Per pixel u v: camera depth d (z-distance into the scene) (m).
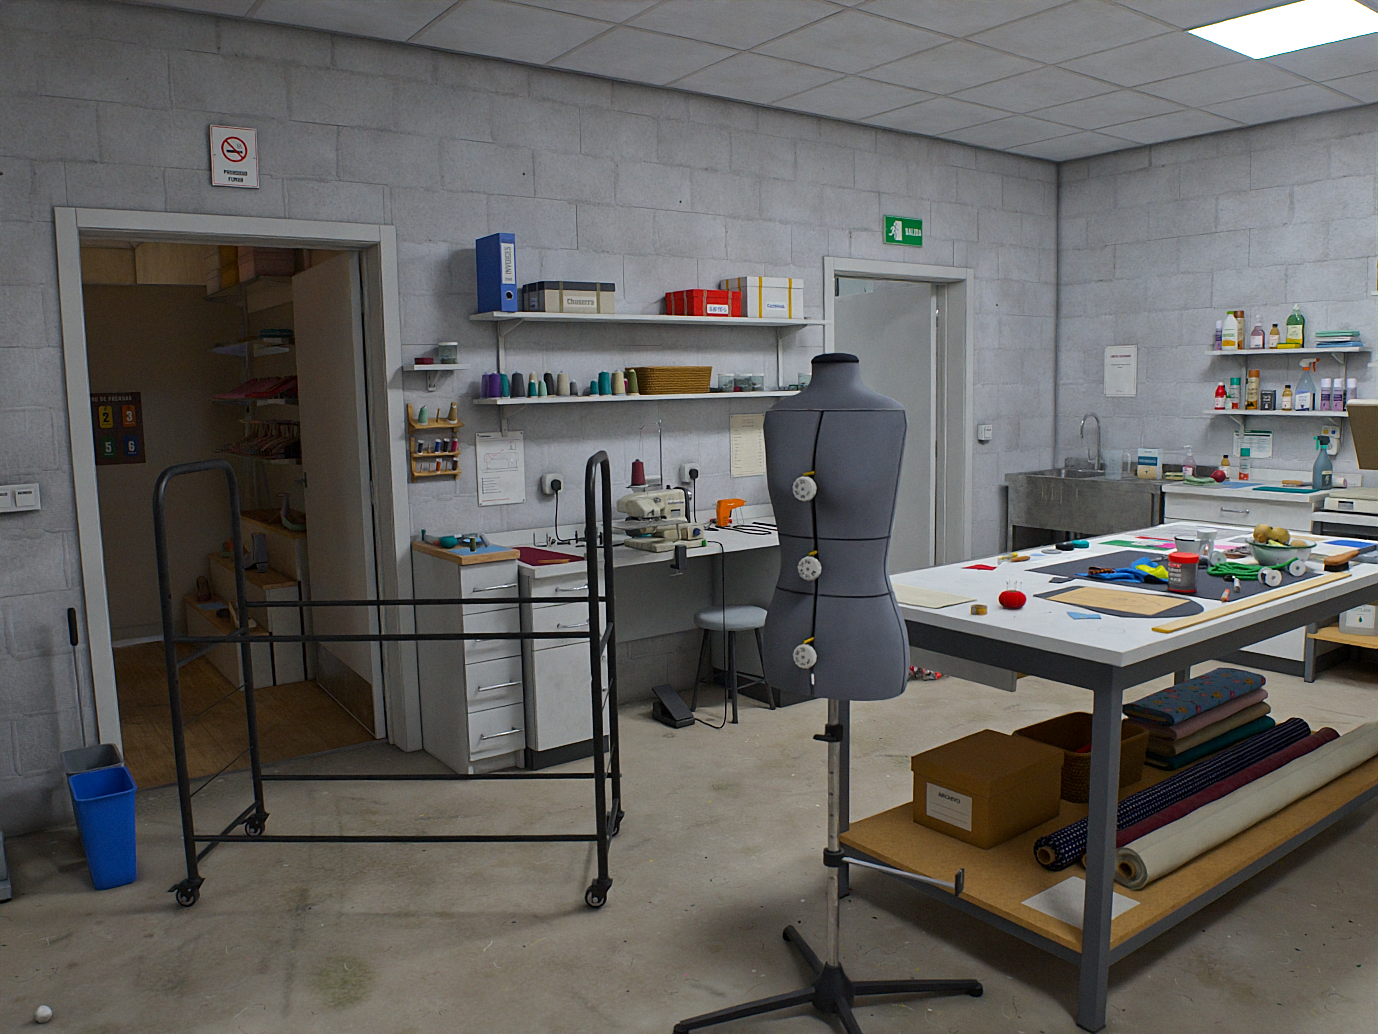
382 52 3.942
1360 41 4.016
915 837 2.900
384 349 4.052
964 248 5.981
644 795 3.762
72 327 3.406
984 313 6.131
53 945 2.730
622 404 4.720
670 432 4.888
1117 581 2.867
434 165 4.106
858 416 2.144
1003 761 2.916
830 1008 2.353
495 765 4.031
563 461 4.569
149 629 6.203
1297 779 2.985
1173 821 2.803
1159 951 2.624
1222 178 5.607
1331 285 5.205
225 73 3.621
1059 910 2.465
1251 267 5.528
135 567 6.137
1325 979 2.455
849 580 2.179
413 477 4.161
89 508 3.485
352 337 4.192
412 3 3.557
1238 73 4.492
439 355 4.192
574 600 3.321
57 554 3.450
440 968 2.634
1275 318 5.452
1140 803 2.880
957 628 2.486
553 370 4.501
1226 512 5.186
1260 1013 2.335
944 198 5.848
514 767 4.063
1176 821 2.709
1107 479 5.820
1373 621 4.768
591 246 4.555
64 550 3.460
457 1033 2.358
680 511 4.374
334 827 3.513
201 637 2.861
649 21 3.814
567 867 3.199
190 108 3.566
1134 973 2.529
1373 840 3.194
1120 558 3.235
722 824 3.497
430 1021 2.405
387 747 4.310
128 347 6.010
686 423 4.937
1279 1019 2.308
